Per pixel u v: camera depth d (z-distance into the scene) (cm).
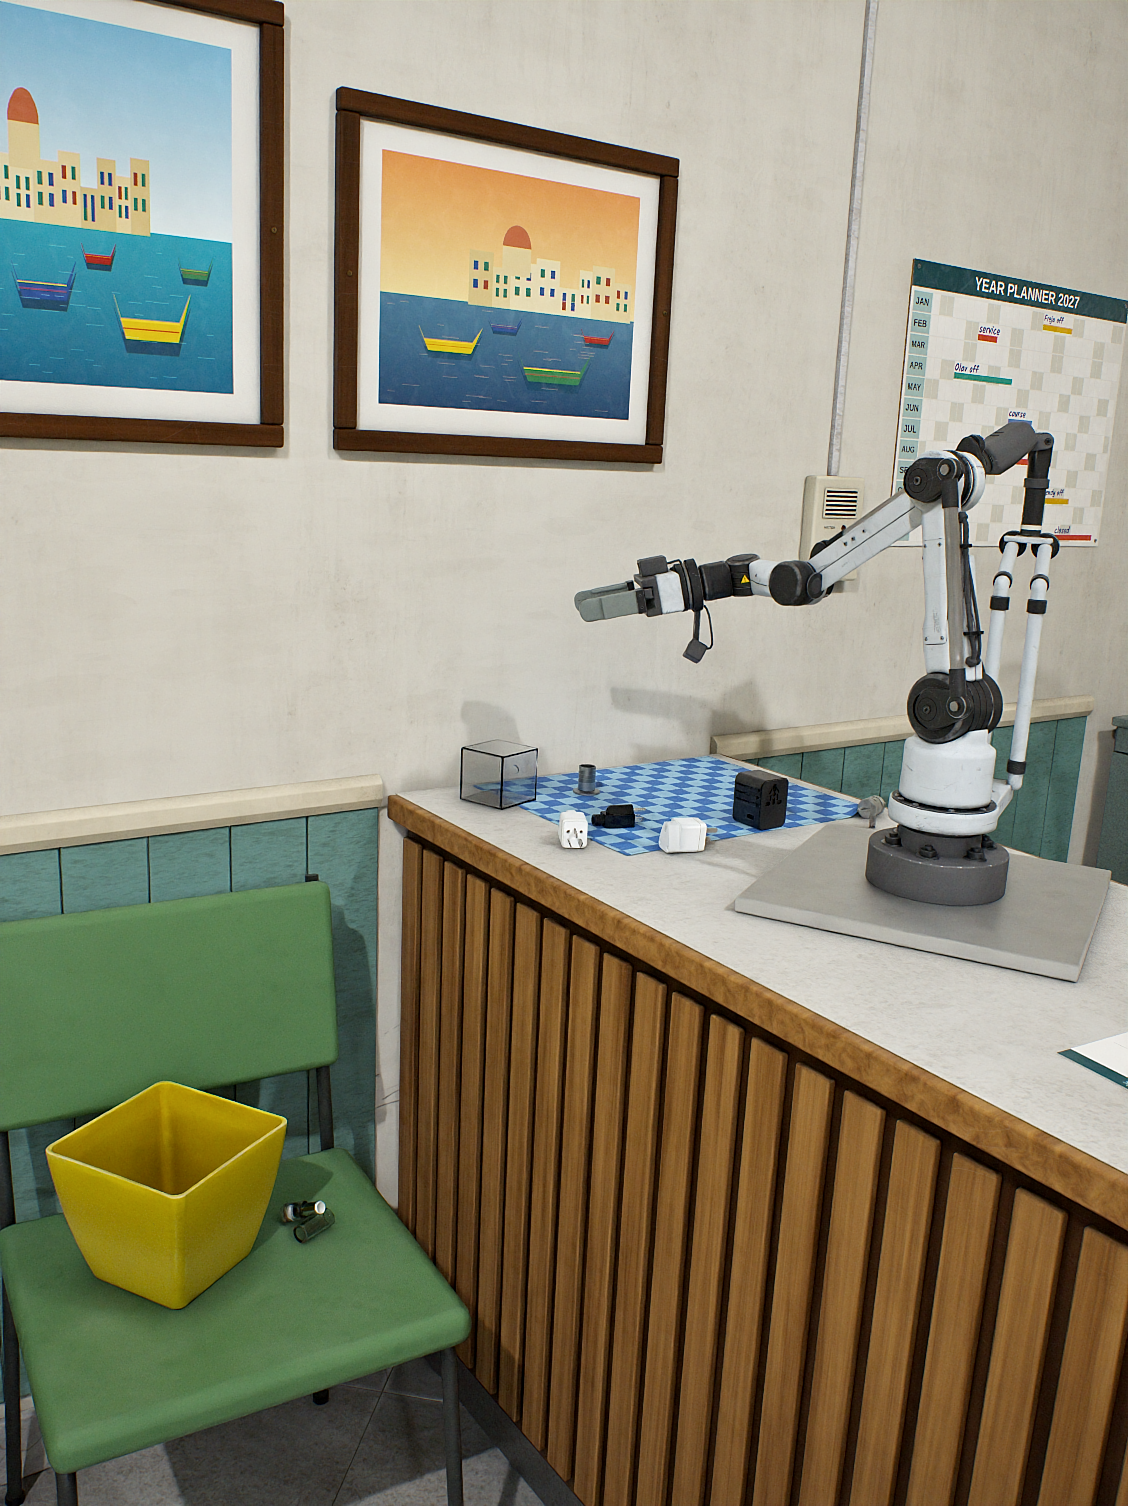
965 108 220.5
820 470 219.0
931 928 132.5
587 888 145.8
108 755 159.9
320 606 171.9
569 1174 154.9
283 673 171.0
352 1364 131.8
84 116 141.9
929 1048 109.0
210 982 159.1
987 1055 108.2
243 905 160.7
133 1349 129.9
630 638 203.2
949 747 139.8
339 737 177.7
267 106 152.0
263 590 166.9
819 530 217.4
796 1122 120.5
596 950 146.4
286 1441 181.7
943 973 125.6
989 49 220.8
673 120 187.2
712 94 190.1
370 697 179.2
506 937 162.3
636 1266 144.8
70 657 154.7
